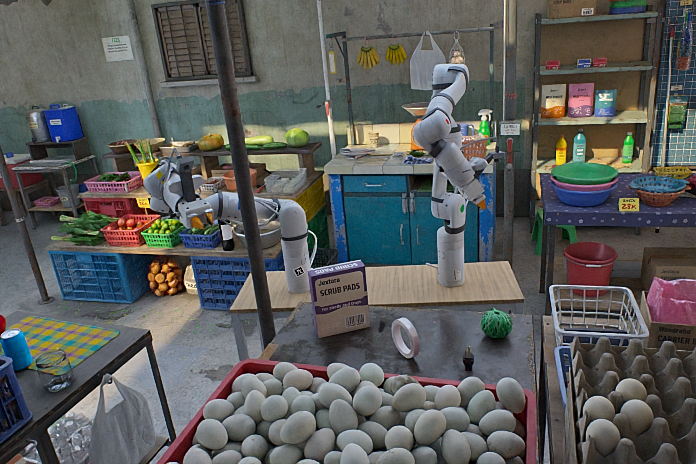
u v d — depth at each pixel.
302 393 1.054
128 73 5.164
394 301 1.890
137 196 3.952
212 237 3.570
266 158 5.120
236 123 1.618
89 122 5.484
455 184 1.569
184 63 4.962
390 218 3.720
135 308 3.739
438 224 3.646
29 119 5.306
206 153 4.086
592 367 0.925
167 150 4.185
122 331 1.893
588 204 2.661
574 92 4.008
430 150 1.543
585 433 0.755
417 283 1.999
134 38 4.914
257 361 1.182
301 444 0.927
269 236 3.408
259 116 4.980
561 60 4.143
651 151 4.190
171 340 3.313
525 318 1.529
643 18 3.898
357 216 3.778
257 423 1.068
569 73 3.855
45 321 2.000
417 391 0.954
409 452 0.841
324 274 1.464
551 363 1.331
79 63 5.262
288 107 4.875
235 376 1.149
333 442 0.902
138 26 4.896
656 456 0.697
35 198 6.048
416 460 0.851
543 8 4.060
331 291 1.487
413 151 3.704
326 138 4.892
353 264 1.503
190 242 3.550
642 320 1.271
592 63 4.075
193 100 5.092
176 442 0.969
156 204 1.748
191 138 5.248
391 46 3.734
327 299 1.492
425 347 1.441
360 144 4.189
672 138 4.117
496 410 0.937
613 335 1.228
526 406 1.013
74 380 1.642
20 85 5.537
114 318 3.631
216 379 2.908
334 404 0.934
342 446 0.885
